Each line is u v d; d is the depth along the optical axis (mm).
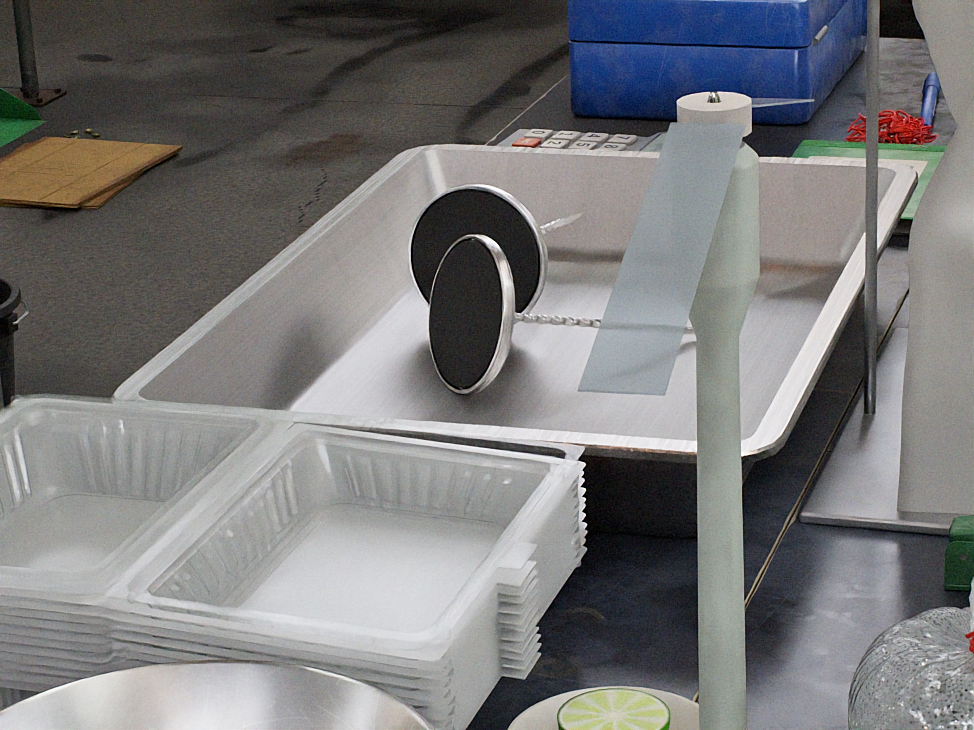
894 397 1296
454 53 6052
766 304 1447
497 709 1014
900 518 1155
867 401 1274
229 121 5548
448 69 5904
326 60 6045
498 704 1018
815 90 1833
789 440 1264
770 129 1813
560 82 1970
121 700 893
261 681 895
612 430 1277
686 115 728
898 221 1413
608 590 1112
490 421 1296
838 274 1491
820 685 1020
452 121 5461
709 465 767
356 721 876
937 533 1149
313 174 5121
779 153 1753
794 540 1152
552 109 1894
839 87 1916
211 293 4438
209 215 4884
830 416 1292
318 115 5561
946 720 989
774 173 1518
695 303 746
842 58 1926
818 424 1283
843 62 1931
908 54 2003
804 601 1093
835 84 1907
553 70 5848
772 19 1792
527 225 1393
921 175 1646
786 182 1516
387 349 1405
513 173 1566
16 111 5636
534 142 1750
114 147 5327
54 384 4045
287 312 1359
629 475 1136
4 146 5437
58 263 4642
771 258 1516
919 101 1867
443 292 1349
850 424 1265
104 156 5263
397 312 1463
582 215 1552
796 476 1221
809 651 1049
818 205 1509
